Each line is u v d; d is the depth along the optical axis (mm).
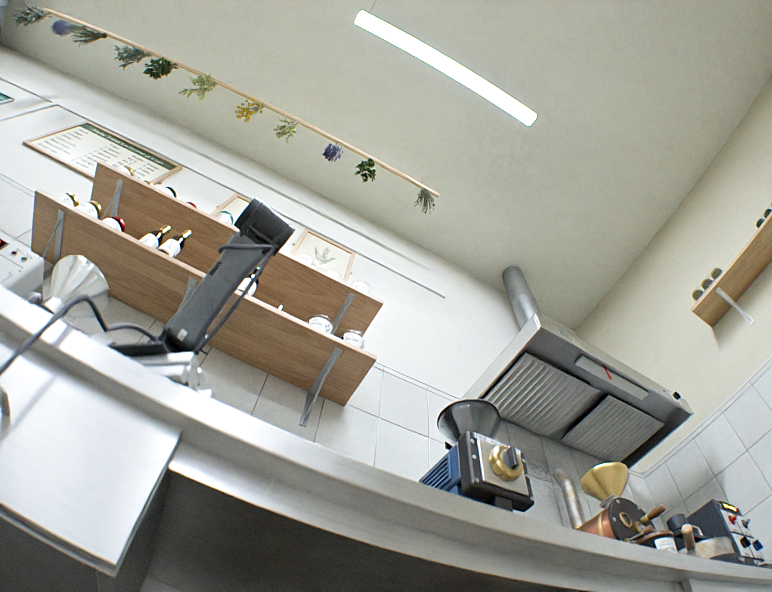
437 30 2216
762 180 2008
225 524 526
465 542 514
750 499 1416
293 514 434
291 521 435
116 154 1847
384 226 2873
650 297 2604
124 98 2425
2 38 2117
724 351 1901
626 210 2717
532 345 1600
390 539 468
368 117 2502
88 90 2254
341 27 2224
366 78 2379
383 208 2807
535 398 1699
